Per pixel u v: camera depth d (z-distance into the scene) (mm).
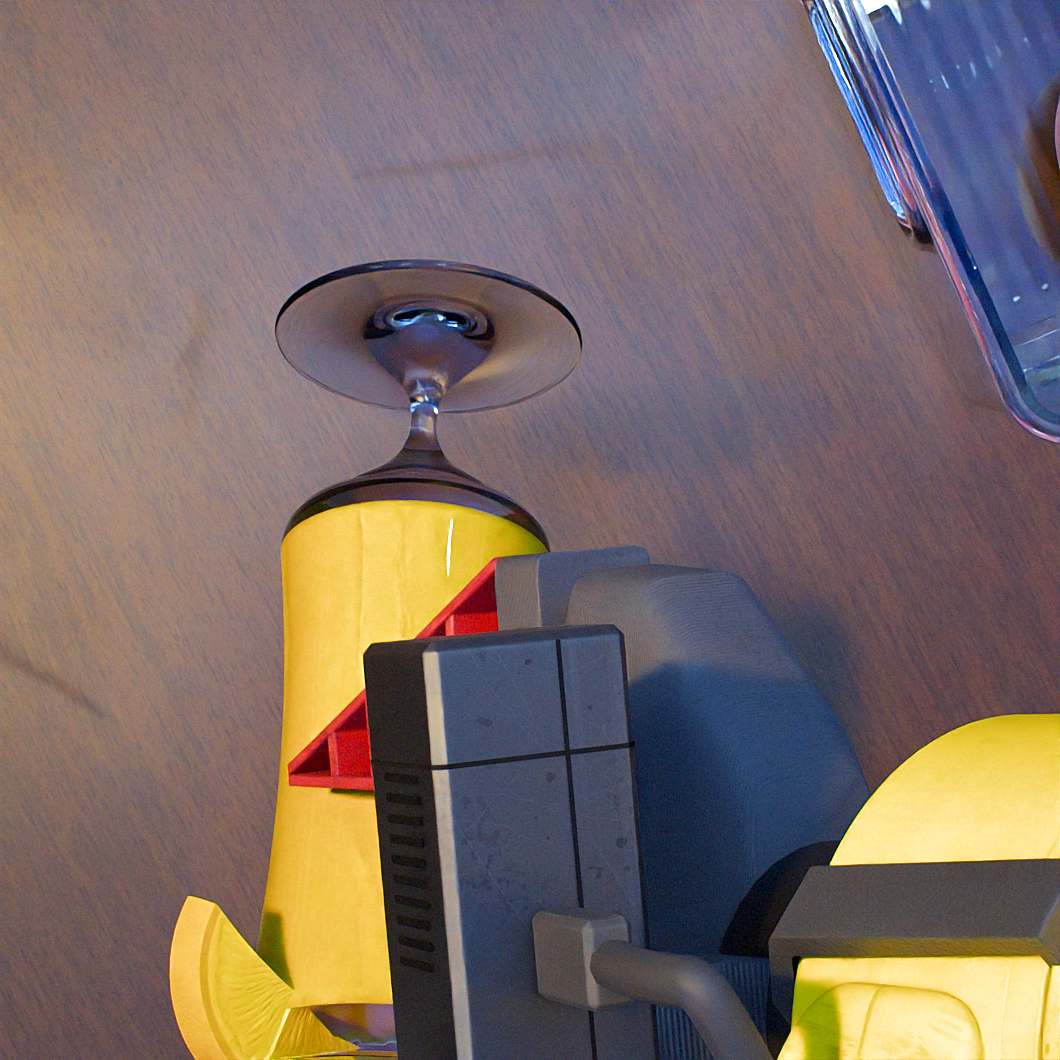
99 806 732
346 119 739
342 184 738
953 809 365
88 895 731
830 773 431
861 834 375
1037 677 733
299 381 736
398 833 386
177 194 738
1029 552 735
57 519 735
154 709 733
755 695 433
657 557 735
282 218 738
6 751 732
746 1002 399
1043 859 342
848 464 736
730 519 735
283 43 740
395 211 738
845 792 432
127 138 739
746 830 421
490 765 375
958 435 736
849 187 738
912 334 737
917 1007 347
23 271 737
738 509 735
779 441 736
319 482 735
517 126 739
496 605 471
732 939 413
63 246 738
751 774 423
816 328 737
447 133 739
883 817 374
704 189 738
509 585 468
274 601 734
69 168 739
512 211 738
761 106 739
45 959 730
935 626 734
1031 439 736
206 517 735
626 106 739
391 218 738
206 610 734
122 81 739
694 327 737
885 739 733
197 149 739
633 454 736
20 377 736
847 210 738
